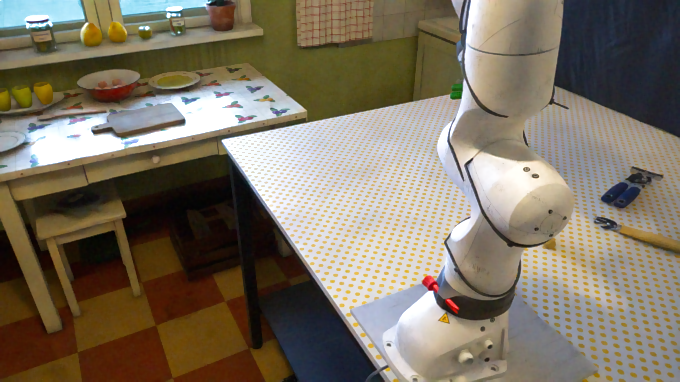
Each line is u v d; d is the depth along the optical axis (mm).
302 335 1811
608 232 1204
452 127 741
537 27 577
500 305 803
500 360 861
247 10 2616
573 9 1872
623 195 1309
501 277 774
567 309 991
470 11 619
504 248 718
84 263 2491
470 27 622
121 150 1869
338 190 1356
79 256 2540
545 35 585
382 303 987
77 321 2174
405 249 1146
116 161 1925
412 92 3414
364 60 3116
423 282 852
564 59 1961
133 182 2772
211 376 1941
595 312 985
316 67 2981
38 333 2117
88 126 2028
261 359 2010
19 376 1937
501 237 678
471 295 799
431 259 1117
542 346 899
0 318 2187
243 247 1779
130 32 2448
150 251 2576
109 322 2170
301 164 1475
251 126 2077
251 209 2757
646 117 1720
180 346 2063
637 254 1135
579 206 1297
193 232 2512
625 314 981
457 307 797
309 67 2959
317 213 1264
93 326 2151
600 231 1207
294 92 2988
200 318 2192
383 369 843
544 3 567
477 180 696
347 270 1085
